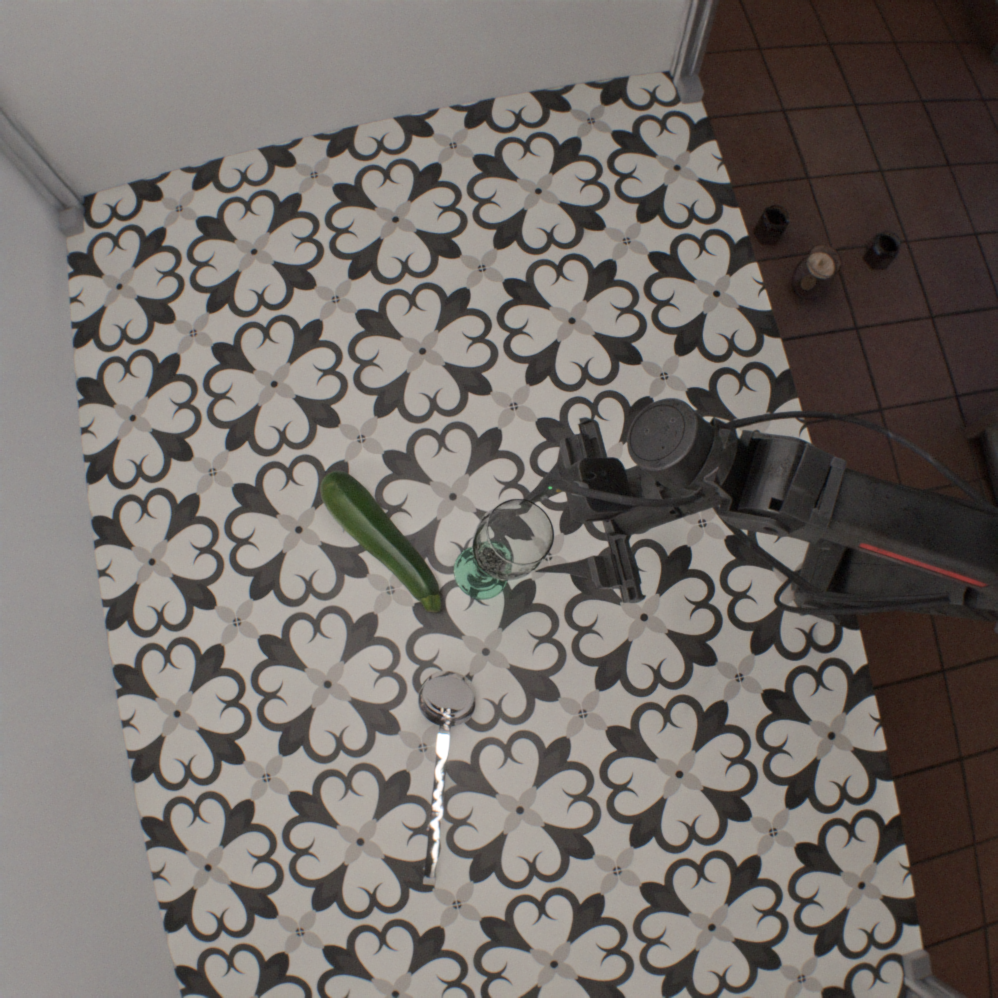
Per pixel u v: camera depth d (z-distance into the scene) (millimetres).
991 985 1771
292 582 1076
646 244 1138
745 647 1056
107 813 952
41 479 973
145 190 1163
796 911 1006
